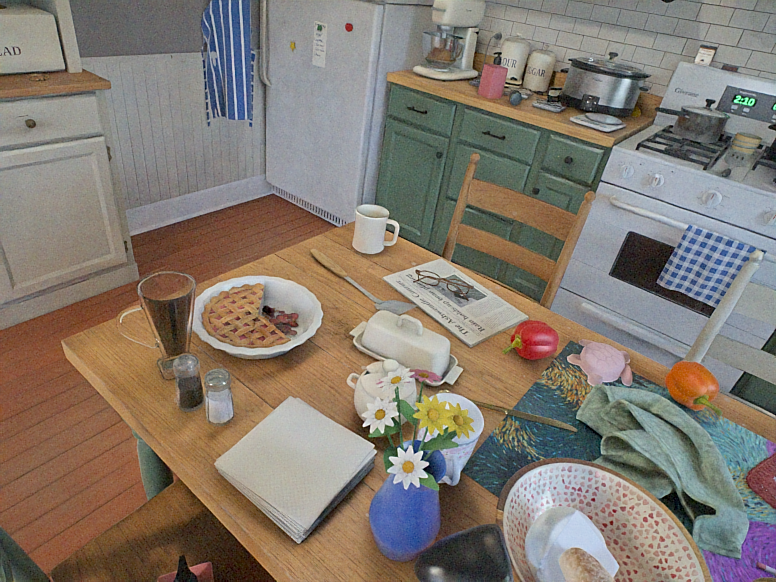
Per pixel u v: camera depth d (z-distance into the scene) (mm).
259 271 1119
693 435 791
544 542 567
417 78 2377
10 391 1703
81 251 2039
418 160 2514
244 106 2668
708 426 883
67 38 1783
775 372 1105
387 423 468
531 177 2184
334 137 2664
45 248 1923
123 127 2377
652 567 619
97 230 2052
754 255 1056
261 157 3112
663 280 1892
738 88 2040
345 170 2702
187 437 732
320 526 645
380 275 1168
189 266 2463
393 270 1194
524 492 657
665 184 1833
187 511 962
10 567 727
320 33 2466
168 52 2384
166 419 754
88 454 1541
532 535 582
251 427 762
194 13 2397
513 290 1441
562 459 688
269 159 3073
